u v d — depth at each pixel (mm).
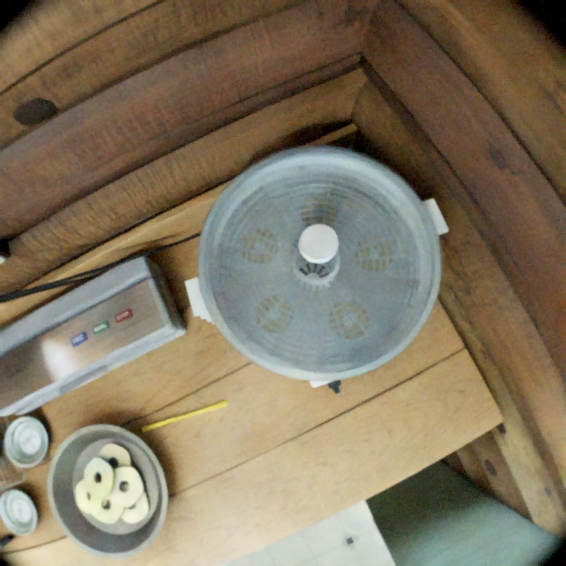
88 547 520
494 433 629
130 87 378
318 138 628
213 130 522
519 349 450
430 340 589
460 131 368
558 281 329
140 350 582
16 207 430
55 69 295
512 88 272
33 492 579
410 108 427
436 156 430
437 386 571
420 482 1009
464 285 511
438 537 707
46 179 418
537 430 472
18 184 402
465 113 353
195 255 654
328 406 578
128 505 547
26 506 566
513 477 654
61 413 608
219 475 567
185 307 635
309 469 559
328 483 552
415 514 851
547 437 449
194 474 570
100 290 563
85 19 266
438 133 402
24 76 284
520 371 461
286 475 559
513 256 379
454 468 988
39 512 570
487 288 468
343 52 449
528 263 360
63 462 566
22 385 535
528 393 460
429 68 368
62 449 559
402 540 767
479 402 560
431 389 571
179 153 524
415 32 366
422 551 688
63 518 537
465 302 531
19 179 397
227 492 560
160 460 579
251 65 411
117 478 559
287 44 405
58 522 531
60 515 537
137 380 611
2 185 392
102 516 549
